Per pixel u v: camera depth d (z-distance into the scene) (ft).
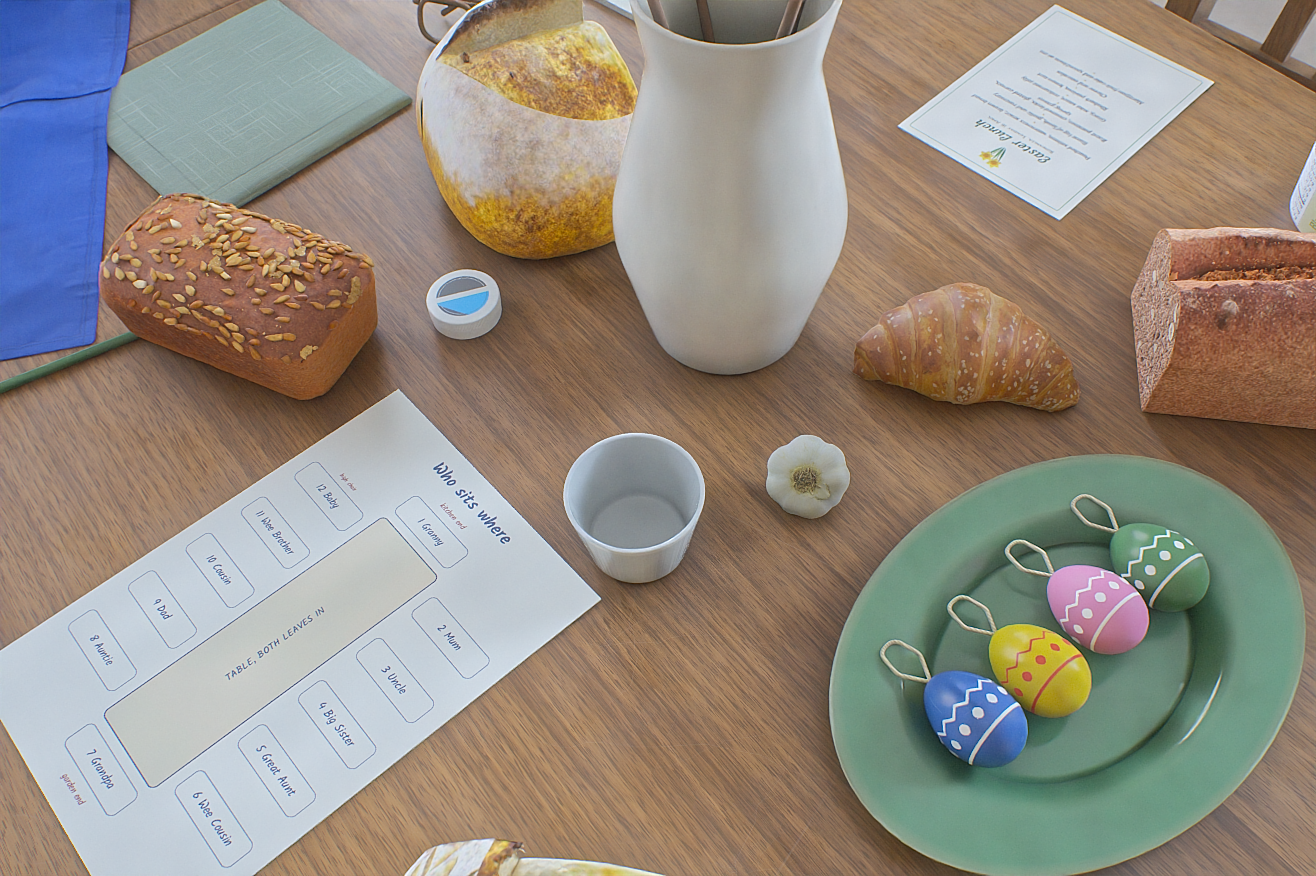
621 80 2.568
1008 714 1.925
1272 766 2.007
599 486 2.276
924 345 2.381
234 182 2.907
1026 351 2.381
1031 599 2.184
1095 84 3.023
